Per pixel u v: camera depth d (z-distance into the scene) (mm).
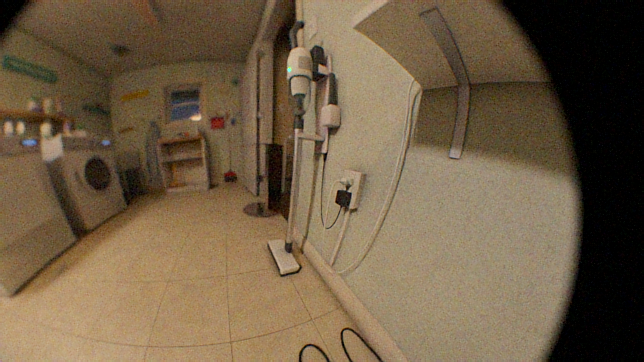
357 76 266
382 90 217
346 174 380
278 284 565
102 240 749
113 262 573
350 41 227
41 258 322
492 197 69
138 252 691
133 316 346
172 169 2191
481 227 88
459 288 113
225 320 407
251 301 486
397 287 250
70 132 628
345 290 436
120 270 533
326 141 465
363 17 59
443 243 154
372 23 61
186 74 1566
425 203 190
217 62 1601
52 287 276
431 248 178
